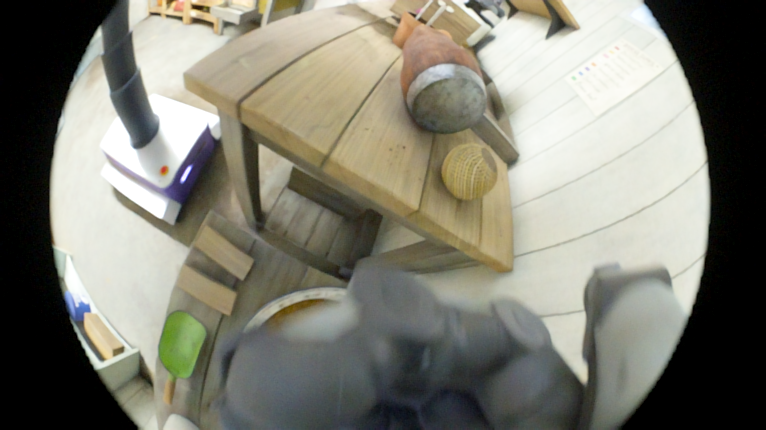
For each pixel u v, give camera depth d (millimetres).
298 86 221
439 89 224
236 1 756
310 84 232
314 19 304
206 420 146
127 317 286
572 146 297
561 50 366
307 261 939
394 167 249
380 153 246
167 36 702
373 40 370
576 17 276
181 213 627
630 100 143
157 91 663
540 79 448
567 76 335
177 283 271
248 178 407
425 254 470
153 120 431
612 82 186
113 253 340
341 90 255
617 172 181
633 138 146
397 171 250
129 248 428
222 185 832
